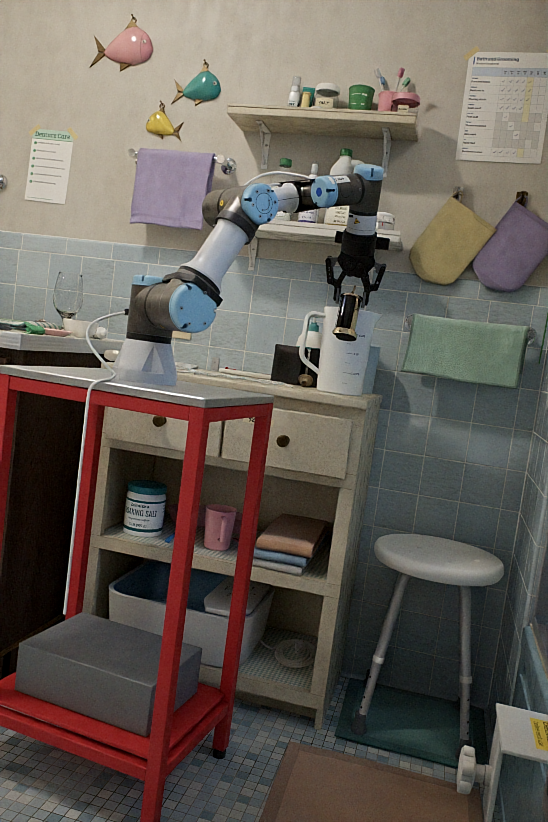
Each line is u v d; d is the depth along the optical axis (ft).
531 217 6.045
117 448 5.917
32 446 5.518
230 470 6.880
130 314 4.581
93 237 7.135
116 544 5.969
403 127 6.007
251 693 6.000
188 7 6.768
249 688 5.757
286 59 6.573
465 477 6.385
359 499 5.951
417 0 6.269
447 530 6.449
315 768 5.121
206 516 6.043
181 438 5.706
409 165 6.364
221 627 5.790
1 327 5.522
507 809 4.597
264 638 6.580
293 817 4.546
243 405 4.515
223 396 4.291
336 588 5.539
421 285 6.382
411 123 5.887
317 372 5.752
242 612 5.031
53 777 4.683
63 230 7.209
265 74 6.628
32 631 5.933
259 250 6.736
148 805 4.186
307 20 6.508
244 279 6.770
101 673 4.499
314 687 5.626
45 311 7.291
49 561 6.033
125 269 7.054
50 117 7.173
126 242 7.053
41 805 4.400
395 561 5.559
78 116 7.100
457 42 6.209
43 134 7.199
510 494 6.301
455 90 6.236
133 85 6.944
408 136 6.226
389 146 6.387
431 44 6.262
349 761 5.260
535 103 6.084
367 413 5.543
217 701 4.972
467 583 5.392
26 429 5.403
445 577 5.372
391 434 6.521
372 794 4.897
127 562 6.790
